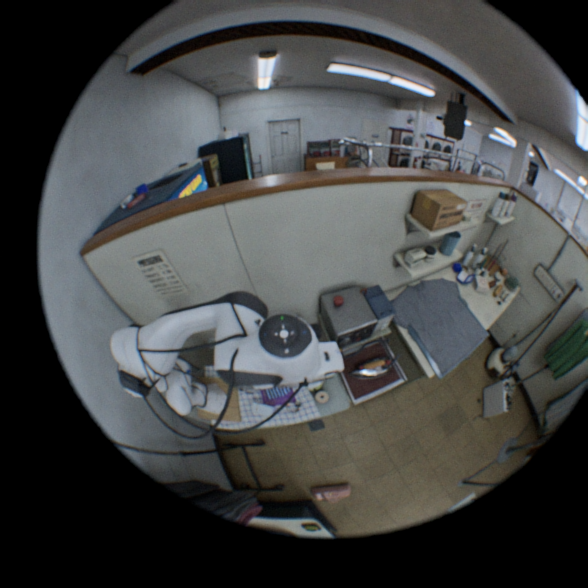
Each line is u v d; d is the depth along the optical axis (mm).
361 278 1080
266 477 556
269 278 830
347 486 505
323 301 950
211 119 2832
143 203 558
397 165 6334
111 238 368
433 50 802
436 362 838
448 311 1117
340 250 874
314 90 3884
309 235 758
